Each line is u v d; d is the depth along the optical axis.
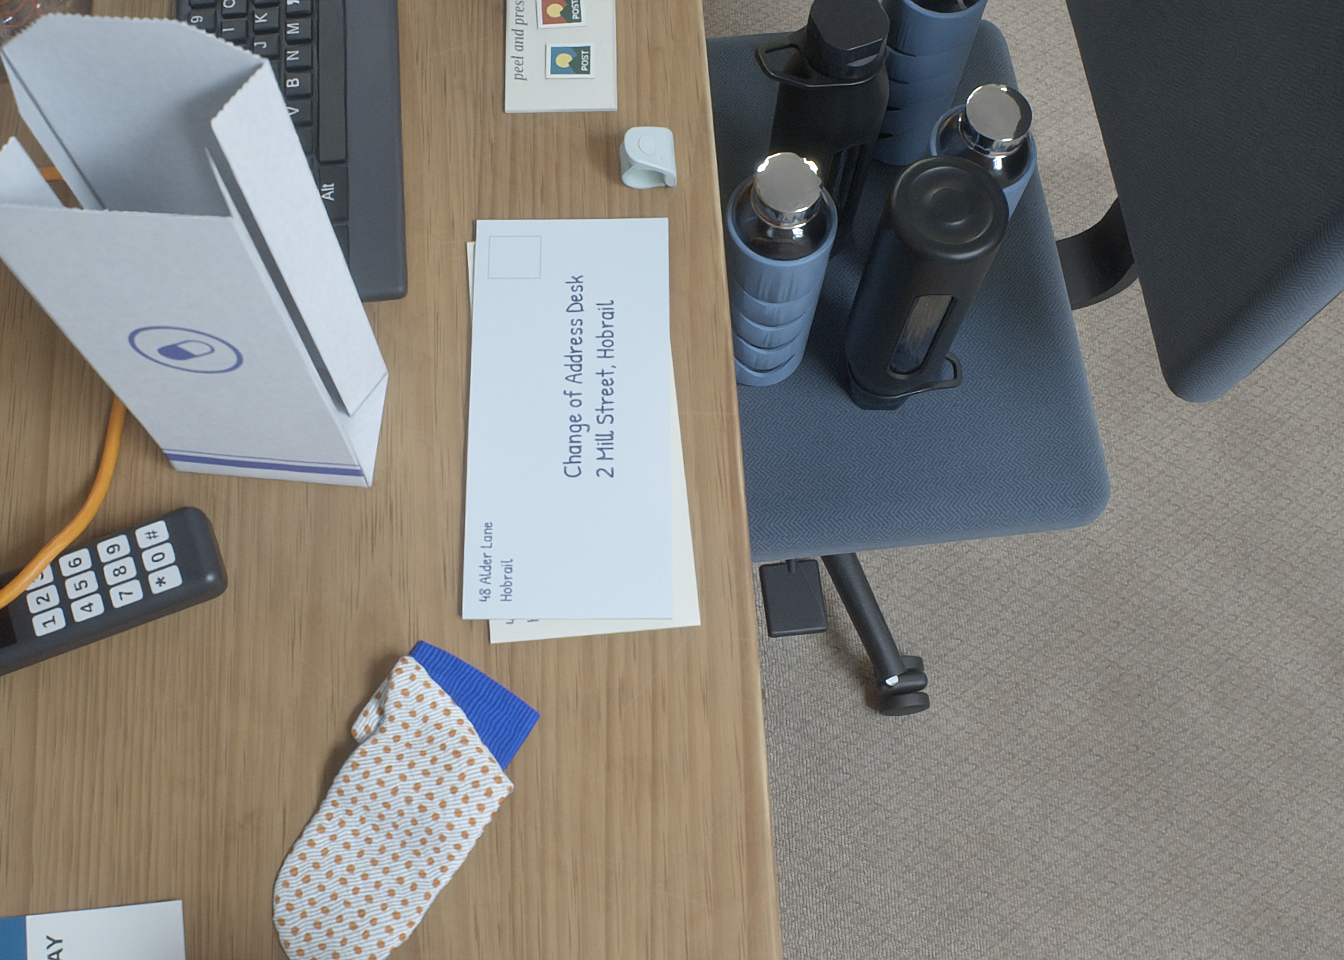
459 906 0.696
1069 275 1.219
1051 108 1.699
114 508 0.759
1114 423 1.571
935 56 1.031
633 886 0.699
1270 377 1.590
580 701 0.728
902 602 1.506
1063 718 1.468
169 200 0.618
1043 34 1.733
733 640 0.738
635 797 0.713
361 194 0.805
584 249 0.803
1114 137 0.999
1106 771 1.451
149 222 0.500
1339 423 1.573
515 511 0.755
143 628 0.738
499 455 0.765
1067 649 1.491
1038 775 1.450
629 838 0.707
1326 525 1.535
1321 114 0.746
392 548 0.753
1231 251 0.855
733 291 0.988
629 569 0.745
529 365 0.781
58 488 0.762
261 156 0.548
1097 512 1.104
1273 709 1.471
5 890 0.695
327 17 0.838
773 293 0.962
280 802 0.711
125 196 0.618
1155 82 0.930
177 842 0.704
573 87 0.838
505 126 0.833
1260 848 1.426
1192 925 1.402
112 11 0.860
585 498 0.757
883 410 1.113
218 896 0.696
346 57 0.834
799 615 1.160
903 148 1.149
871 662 1.486
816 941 1.398
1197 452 1.561
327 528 0.756
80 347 0.615
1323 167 0.749
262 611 0.742
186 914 0.693
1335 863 1.420
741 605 0.744
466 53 0.849
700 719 0.725
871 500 1.089
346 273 0.670
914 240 0.853
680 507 0.758
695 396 0.780
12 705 0.725
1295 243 0.785
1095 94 1.022
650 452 0.765
